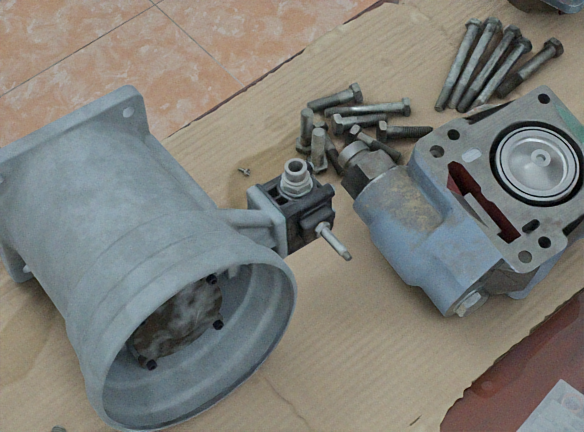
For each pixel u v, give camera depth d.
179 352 1.049
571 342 1.080
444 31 1.277
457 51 1.261
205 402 1.032
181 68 2.231
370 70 1.245
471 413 1.041
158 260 0.910
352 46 1.262
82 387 1.045
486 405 1.045
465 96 1.216
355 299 1.096
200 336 1.053
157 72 2.225
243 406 1.037
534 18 1.287
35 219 0.987
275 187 1.011
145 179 0.988
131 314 0.888
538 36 1.273
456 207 1.019
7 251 1.058
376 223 1.059
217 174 1.170
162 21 2.293
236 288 1.041
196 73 2.225
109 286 0.918
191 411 1.026
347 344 1.071
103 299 0.915
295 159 0.996
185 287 0.893
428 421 1.033
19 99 2.185
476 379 1.056
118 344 0.890
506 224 1.022
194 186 1.029
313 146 1.145
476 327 1.083
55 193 0.982
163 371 1.037
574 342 1.080
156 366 0.992
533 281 1.037
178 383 1.036
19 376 1.050
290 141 1.193
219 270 0.905
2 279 1.103
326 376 1.054
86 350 0.923
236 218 0.985
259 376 1.053
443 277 1.029
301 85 1.233
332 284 1.105
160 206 0.967
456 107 1.214
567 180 1.039
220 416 1.032
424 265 1.036
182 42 2.265
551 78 1.242
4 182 1.001
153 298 0.887
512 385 1.056
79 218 0.963
